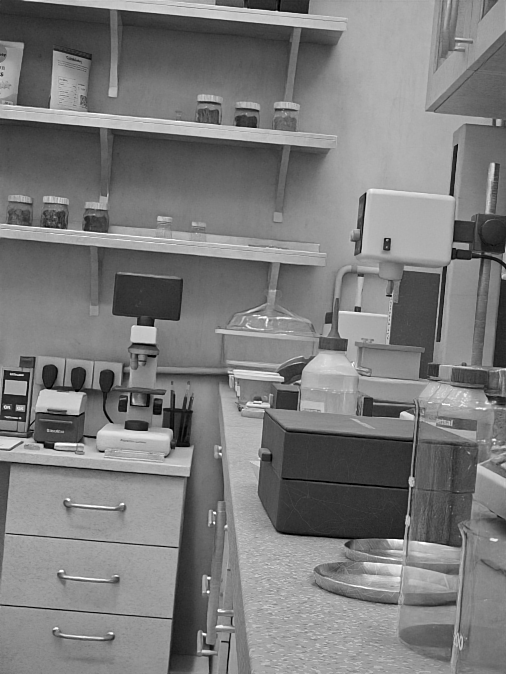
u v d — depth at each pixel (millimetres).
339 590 796
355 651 658
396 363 2782
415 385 2705
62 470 3124
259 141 3388
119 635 3132
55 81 3499
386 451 1018
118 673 3133
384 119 3679
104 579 3089
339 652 653
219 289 3671
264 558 901
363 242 2435
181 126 3382
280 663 621
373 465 1018
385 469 1018
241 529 1022
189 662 3658
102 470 3127
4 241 3652
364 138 3678
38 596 3125
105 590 3130
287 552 934
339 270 3656
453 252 2443
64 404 3346
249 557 900
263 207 3672
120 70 3656
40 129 3652
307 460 1014
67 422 3309
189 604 3679
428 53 3680
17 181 3651
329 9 3671
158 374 3669
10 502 3121
